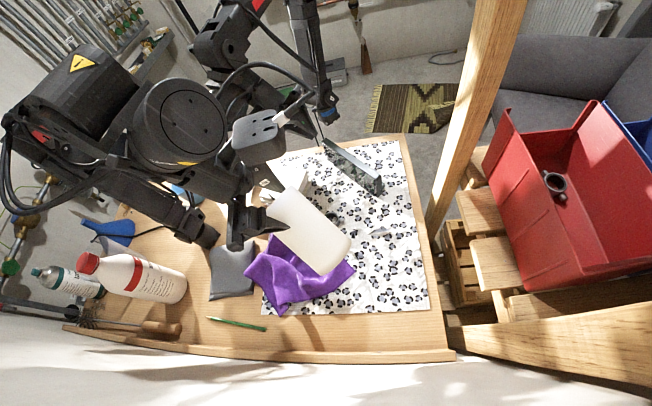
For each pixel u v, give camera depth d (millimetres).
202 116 169
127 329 565
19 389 111
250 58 2170
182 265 617
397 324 434
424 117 1742
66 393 123
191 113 162
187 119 160
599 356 117
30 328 436
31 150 253
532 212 267
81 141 158
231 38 354
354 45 2078
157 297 505
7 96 876
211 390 197
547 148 358
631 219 237
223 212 667
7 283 836
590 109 281
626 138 233
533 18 1460
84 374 179
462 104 311
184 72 2252
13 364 155
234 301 534
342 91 2121
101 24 1373
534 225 265
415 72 2018
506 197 322
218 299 546
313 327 468
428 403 161
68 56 144
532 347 197
